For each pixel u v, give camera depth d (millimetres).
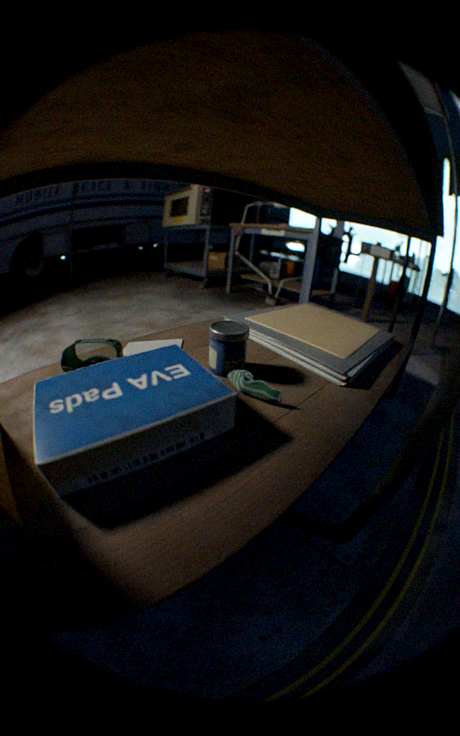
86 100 83
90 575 143
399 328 2156
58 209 2524
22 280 2618
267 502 280
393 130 119
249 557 419
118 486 266
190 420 325
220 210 2217
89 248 3553
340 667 115
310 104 156
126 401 316
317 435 398
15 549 113
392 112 101
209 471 316
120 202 3321
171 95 138
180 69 81
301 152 344
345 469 666
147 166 430
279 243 6802
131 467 288
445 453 689
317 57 52
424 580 283
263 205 2090
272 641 221
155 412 306
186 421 321
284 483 309
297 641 216
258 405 459
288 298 2535
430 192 310
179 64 70
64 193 2435
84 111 108
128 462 281
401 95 67
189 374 396
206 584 347
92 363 520
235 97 158
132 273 3425
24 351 1051
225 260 2663
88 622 83
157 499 263
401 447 746
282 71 90
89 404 296
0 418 291
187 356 448
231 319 753
